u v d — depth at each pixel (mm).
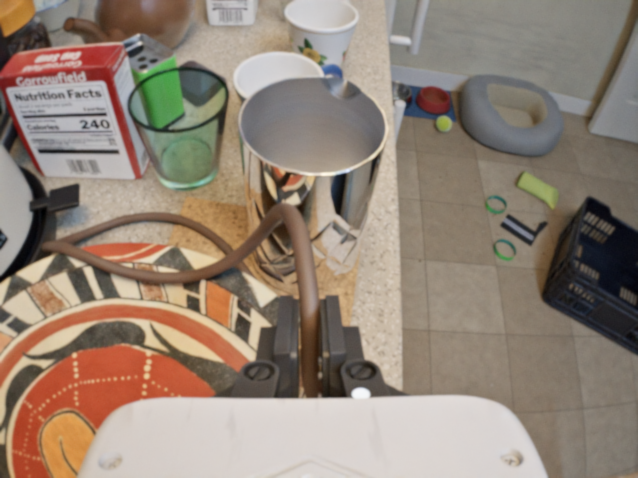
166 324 290
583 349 1311
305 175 247
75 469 230
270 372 136
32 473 222
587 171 1801
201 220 395
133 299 297
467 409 97
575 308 1337
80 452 237
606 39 1687
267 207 282
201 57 548
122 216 387
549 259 1513
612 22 1607
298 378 157
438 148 1800
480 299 1407
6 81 320
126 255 294
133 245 297
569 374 1260
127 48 434
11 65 326
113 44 339
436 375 1253
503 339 1327
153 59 456
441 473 80
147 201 409
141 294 297
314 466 82
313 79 300
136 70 396
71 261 289
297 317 160
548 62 1854
